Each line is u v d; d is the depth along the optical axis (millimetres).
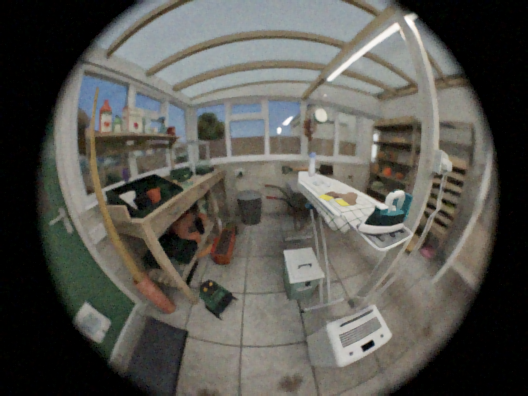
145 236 424
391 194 294
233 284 945
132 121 469
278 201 2184
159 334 332
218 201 2124
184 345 339
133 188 599
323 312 645
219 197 2098
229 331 533
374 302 573
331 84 1483
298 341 461
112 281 332
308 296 807
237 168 1938
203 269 1069
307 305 729
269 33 497
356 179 2111
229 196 2102
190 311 621
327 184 803
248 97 1571
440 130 491
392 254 408
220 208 2175
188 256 825
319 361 231
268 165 1950
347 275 927
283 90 1529
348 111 1685
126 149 534
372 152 1842
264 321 629
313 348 332
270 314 684
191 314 598
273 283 966
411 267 689
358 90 1486
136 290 491
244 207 1752
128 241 577
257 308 734
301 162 1956
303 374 227
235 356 359
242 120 1723
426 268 550
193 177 1330
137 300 468
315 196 623
